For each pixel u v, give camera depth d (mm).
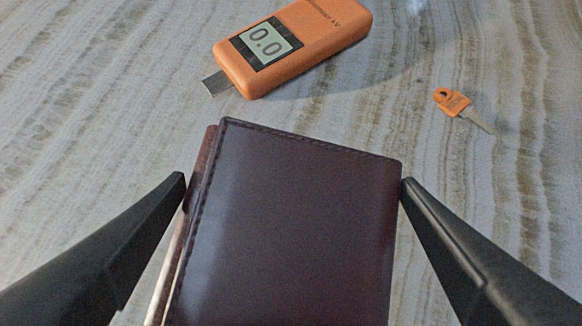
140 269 85
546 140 226
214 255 97
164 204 100
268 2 313
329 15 262
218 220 101
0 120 267
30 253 213
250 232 101
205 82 255
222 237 99
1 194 235
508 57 263
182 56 287
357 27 260
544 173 215
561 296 61
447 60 265
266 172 107
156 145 246
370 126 241
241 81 239
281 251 100
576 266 188
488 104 243
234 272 97
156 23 309
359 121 244
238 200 103
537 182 213
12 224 223
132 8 322
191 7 317
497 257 72
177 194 111
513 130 232
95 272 68
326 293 98
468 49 269
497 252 73
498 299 62
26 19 325
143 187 230
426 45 274
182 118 256
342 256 103
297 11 266
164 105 263
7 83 286
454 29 281
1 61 299
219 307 93
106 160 242
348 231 105
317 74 267
